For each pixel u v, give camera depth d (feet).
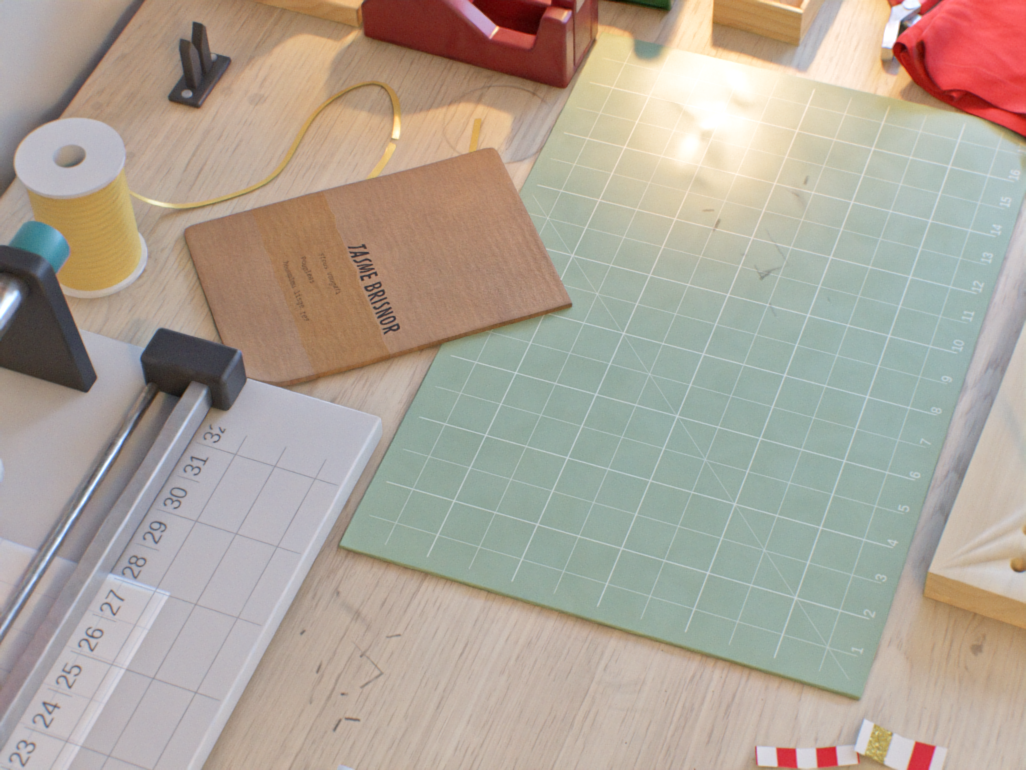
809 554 4.276
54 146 4.592
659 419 4.487
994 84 5.019
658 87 5.076
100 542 4.165
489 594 4.250
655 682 4.121
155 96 5.114
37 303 4.308
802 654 4.138
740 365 4.567
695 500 4.361
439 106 5.070
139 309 4.716
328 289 4.715
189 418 4.347
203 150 5.003
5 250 4.277
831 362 4.566
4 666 4.091
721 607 4.206
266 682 4.142
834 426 4.464
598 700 4.100
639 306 4.673
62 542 4.231
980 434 4.455
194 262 4.775
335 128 5.035
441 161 4.939
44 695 4.051
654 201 4.857
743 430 4.464
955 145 4.938
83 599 4.109
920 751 4.013
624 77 5.099
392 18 5.123
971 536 4.207
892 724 4.053
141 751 3.976
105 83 5.145
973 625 4.179
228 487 4.331
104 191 4.557
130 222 4.692
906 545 4.283
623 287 4.706
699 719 4.070
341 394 4.560
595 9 5.112
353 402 4.546
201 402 4.378
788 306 4.662
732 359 4.578
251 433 4.412
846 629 4.169
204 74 5.128
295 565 4.214
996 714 4.061
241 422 4.429
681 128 4.993
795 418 4.479
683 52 5.145
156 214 4.885
